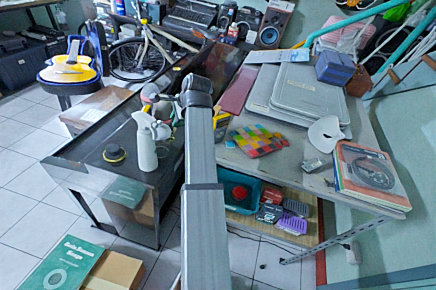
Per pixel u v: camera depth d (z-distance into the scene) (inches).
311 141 35.75
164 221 58.75
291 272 54.89
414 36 57.97
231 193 49.38
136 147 29.46
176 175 37.91
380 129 54.11
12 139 69.51
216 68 51.71
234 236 59.08
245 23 87.70
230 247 56.77
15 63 82.00
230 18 86.99
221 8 85.41
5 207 54.34
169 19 87.09
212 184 17.48
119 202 33.75
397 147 46.09
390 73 56.58
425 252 32.18
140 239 48.22
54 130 75.25
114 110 42.77
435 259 30.52
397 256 36.23
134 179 25.85
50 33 94.75
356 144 35.44
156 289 47.50
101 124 39.54
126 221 40.64
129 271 40.37
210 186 17.37
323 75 45.07
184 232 15.58
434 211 33.29
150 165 25.88
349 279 44.39
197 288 14.11
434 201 33.90
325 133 36.08
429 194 35.14
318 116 36.65
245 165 29.86
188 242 15.24
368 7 79.34
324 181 30.22
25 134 71.84
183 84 23.27
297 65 51.76
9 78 82.17
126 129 31.63
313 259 58.26
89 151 34.11
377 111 58.45
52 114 80.69
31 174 61.95
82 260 39.25
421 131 41.69
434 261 30.54
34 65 89.58
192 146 19.15
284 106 37.22
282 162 31.56
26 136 71.33
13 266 46.10
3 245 48.50
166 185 33.51
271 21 83.02
